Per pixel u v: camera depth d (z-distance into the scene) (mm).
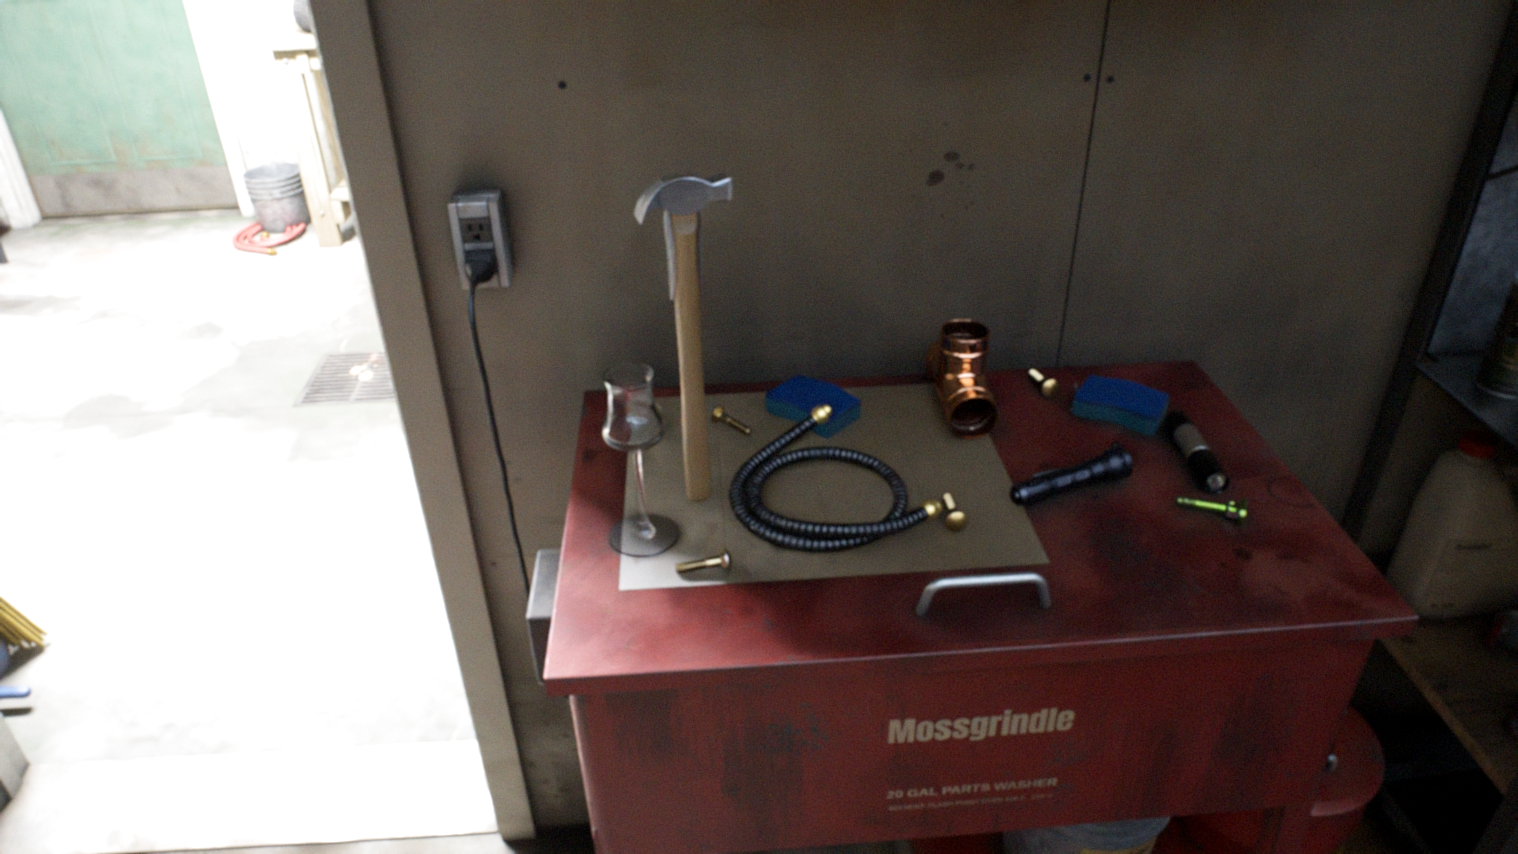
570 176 1205
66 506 2642
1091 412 1254
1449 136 1257
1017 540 1063
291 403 3071
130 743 1975
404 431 1348
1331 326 1388
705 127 1187
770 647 939
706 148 1200
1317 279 1349
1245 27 1171
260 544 2499
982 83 1184
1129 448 1205
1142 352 1387
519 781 1711
